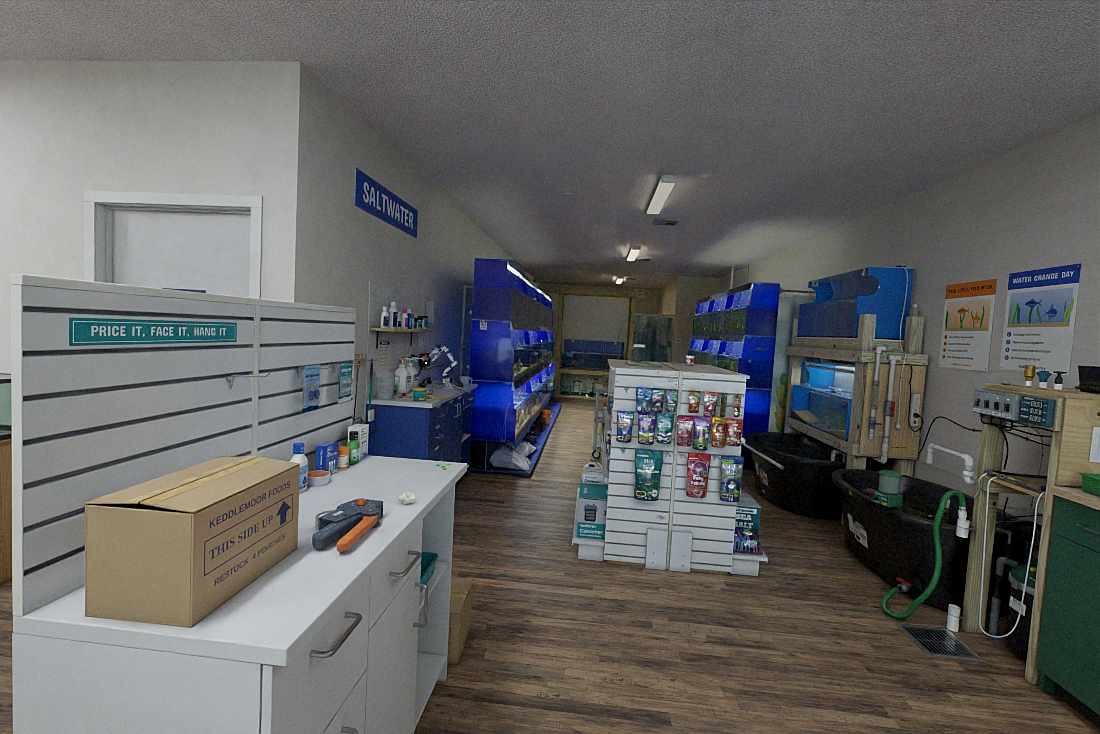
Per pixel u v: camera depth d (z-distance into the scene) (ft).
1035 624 7.055
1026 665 7.157
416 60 7.934
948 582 8.828
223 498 2.933
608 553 10.077
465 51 7.597
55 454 2.886
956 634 8.222
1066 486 6.884
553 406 29.794
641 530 9.989
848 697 6.602
